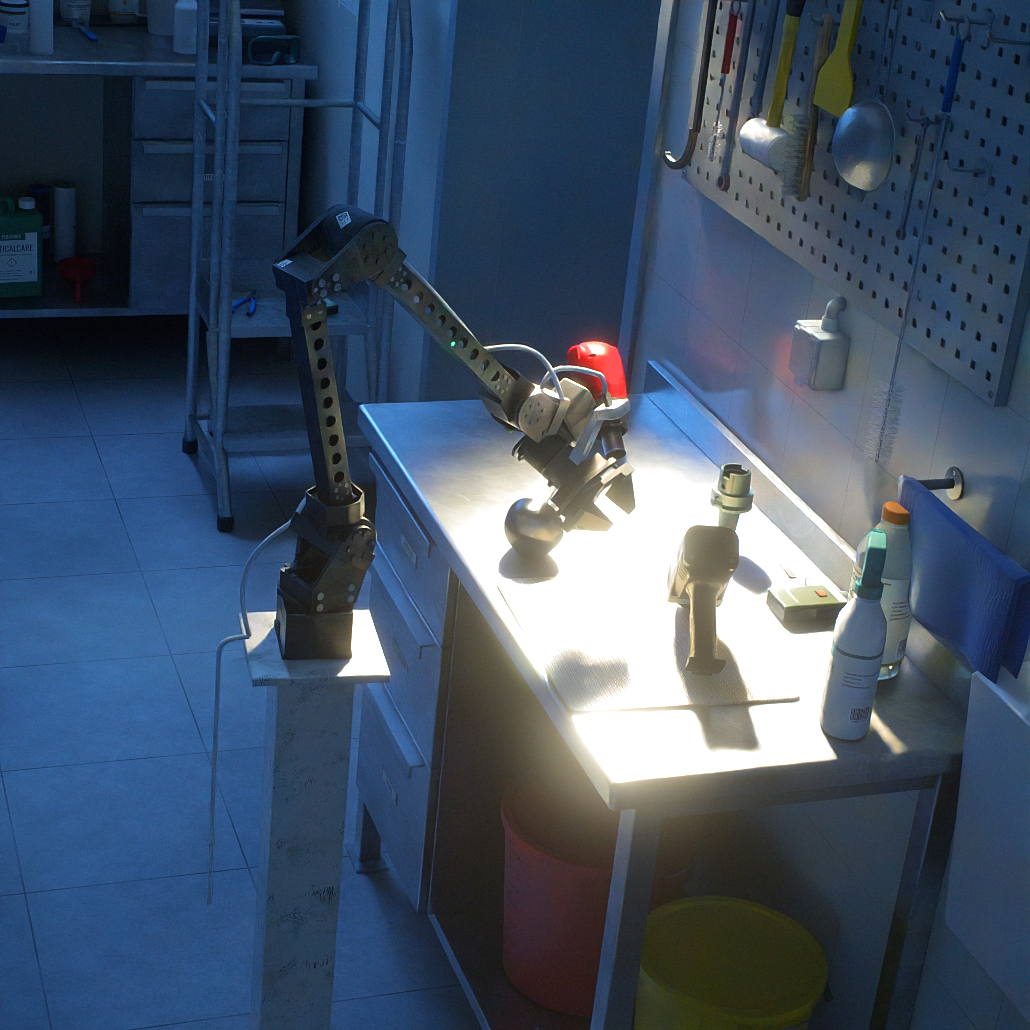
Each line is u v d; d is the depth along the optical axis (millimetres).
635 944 2531
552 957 3064
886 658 2656
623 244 4887
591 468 2725
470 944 3244
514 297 4848
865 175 2632
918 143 2588
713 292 3310
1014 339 2478
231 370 5894
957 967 2703
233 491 5140
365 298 5110
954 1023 2718
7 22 5620
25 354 5853
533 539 2877
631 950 2533
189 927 3504
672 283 3463
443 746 3167
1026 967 2443
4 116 5964
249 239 5769
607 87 4694
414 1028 3319
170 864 3665
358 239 2353
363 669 2564
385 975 3436
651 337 3560
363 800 3583
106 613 4495
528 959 3099
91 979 3353
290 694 2582
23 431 5354
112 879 3607
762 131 2931
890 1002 2731
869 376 2841
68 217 5980
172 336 6100
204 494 5107
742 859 3321
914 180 2603
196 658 4352
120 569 4692
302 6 5815
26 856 3645
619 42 4656
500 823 3270
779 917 2958
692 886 3520
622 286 4936
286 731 2605
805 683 2648
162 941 3461
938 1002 2754
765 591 2883
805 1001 2786
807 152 2868
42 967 3368
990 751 2446
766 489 3116
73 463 5201
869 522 2863
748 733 2517
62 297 5795
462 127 4572
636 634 2717
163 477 5176
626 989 2559
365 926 3554
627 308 3626
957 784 2592
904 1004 2738
